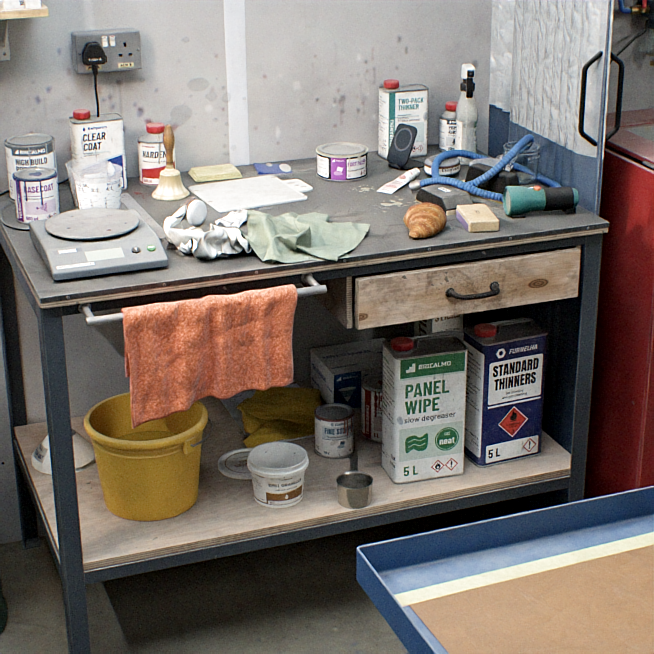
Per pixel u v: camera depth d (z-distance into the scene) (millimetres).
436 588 1599
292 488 2971
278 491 2962
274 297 2617
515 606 1564
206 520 2938
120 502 2925
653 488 1735
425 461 3076
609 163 3151
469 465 3155
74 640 2838
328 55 3306
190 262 2696
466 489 3059
